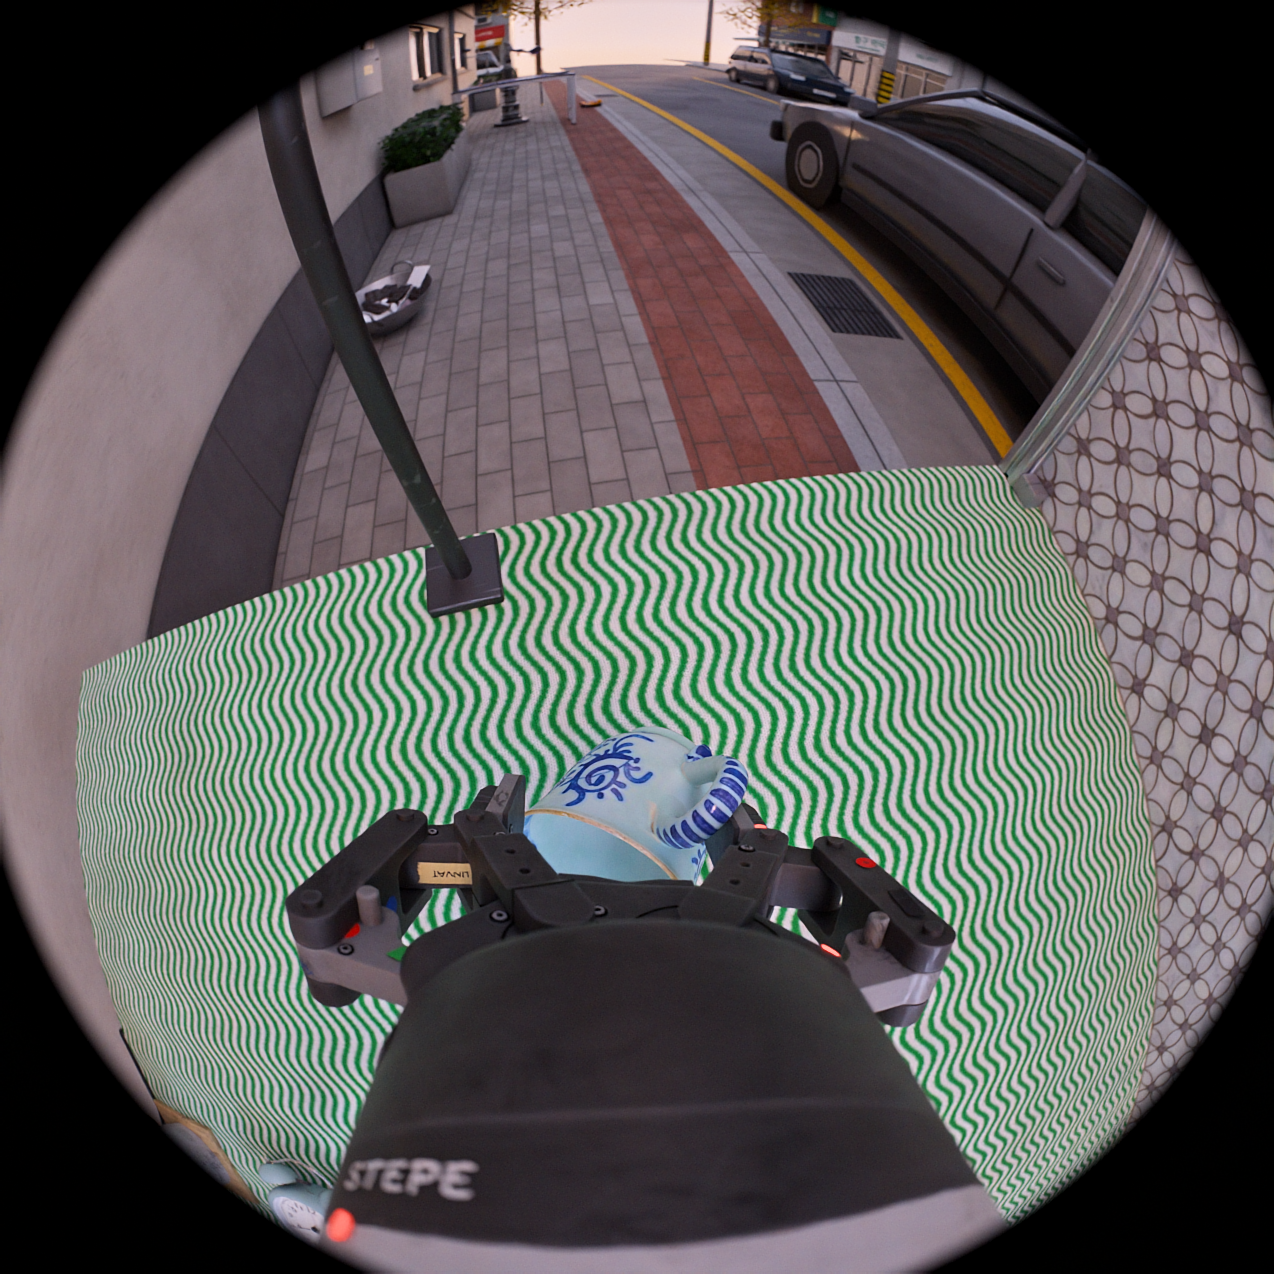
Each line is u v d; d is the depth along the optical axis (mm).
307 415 1458
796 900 136
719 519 437
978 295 1447
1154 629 329
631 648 394
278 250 1034
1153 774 339
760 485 452
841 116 1522
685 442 1426
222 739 355
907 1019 88
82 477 460
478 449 1407
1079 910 316
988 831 347
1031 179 846
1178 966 239
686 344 1600
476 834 126
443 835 132
